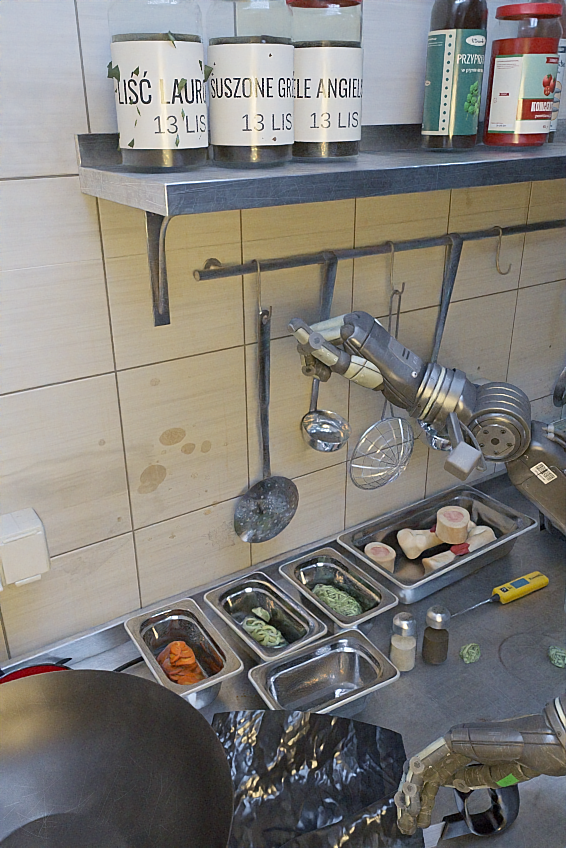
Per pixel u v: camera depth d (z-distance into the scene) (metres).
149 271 0.933
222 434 1.092
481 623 1.126
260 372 1.024
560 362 1.515
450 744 0.618
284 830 0.792
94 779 0.731
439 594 1.192
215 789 0.657
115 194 0.763
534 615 1.142
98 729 0.755
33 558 0.922
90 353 0.931
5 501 0.936
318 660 0.988
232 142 0.779
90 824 0.704
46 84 0.795
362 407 1.237
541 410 1.537
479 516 1.365
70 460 0.967
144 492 1.050
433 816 0.824
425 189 0.834
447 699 0.984
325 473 1.243
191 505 1.106
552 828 0.809
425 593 1.169
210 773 0.674
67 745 0.749
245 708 0.971
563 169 0.954
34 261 0.853
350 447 1.255
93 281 0.900
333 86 0.813
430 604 1.169
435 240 1.142
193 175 0.726
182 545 1.123
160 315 0.962
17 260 0.842
